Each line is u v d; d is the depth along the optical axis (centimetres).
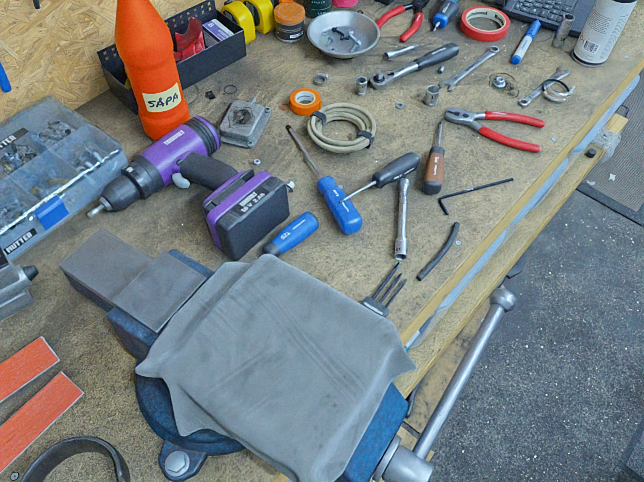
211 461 63.6
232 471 63.1
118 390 68.3
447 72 104.5
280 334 50.0
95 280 61.9
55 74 91.3
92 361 70.4
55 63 90.2
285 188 78.4
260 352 48.9
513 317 177.6
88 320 73.7
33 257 79.3
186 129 86.2
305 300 51.8
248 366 48.1
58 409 65.7
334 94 100.5
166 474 61.4
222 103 98.6
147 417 64.6
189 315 53.5
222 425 48.2
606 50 102.9
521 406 161.0
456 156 92.0
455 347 170.9
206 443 62.5
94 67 96.2
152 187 83.2
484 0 117.6
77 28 89.7
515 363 168.6
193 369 47.6
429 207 85.6
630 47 109.8
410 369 50.6
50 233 81.8
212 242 81.3
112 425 65.8
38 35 85.4
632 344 172.8
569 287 184.4
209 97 98.9
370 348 48.9
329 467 46.1
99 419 66.2
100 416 66.4
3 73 81.6
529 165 91.0
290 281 52.6
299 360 48.5
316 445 44.0
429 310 83.3
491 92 101.4
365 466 49.5
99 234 65.5
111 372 69.6
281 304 51.4
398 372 51.0
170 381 47.5
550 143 94.0
